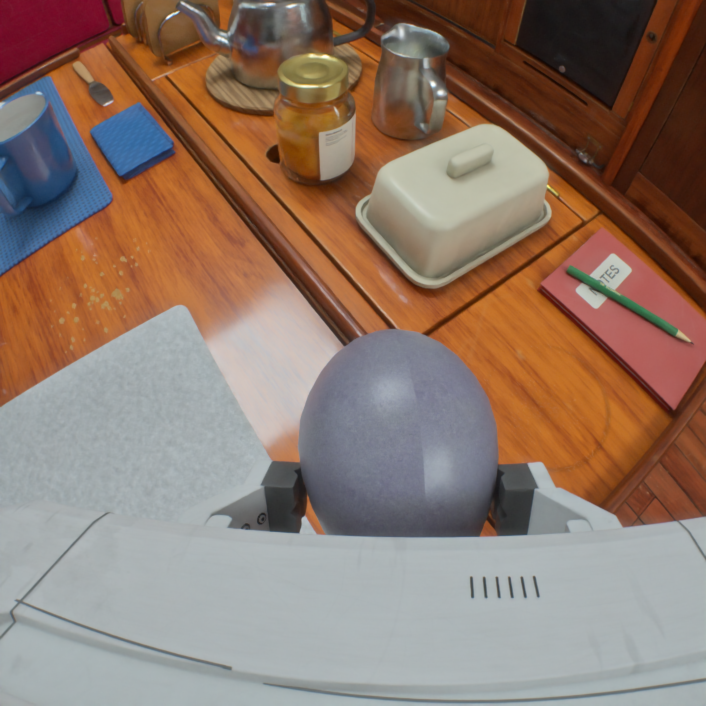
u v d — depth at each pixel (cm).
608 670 5.8
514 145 39.7
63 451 31.1
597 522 10.6
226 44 47.9
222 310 37.7
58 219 41.8
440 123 42.8
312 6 44.3
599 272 39.7
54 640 6.4
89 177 44.6
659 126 124.9
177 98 51.4
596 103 141.5
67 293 38.1
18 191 39.4
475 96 50.0
